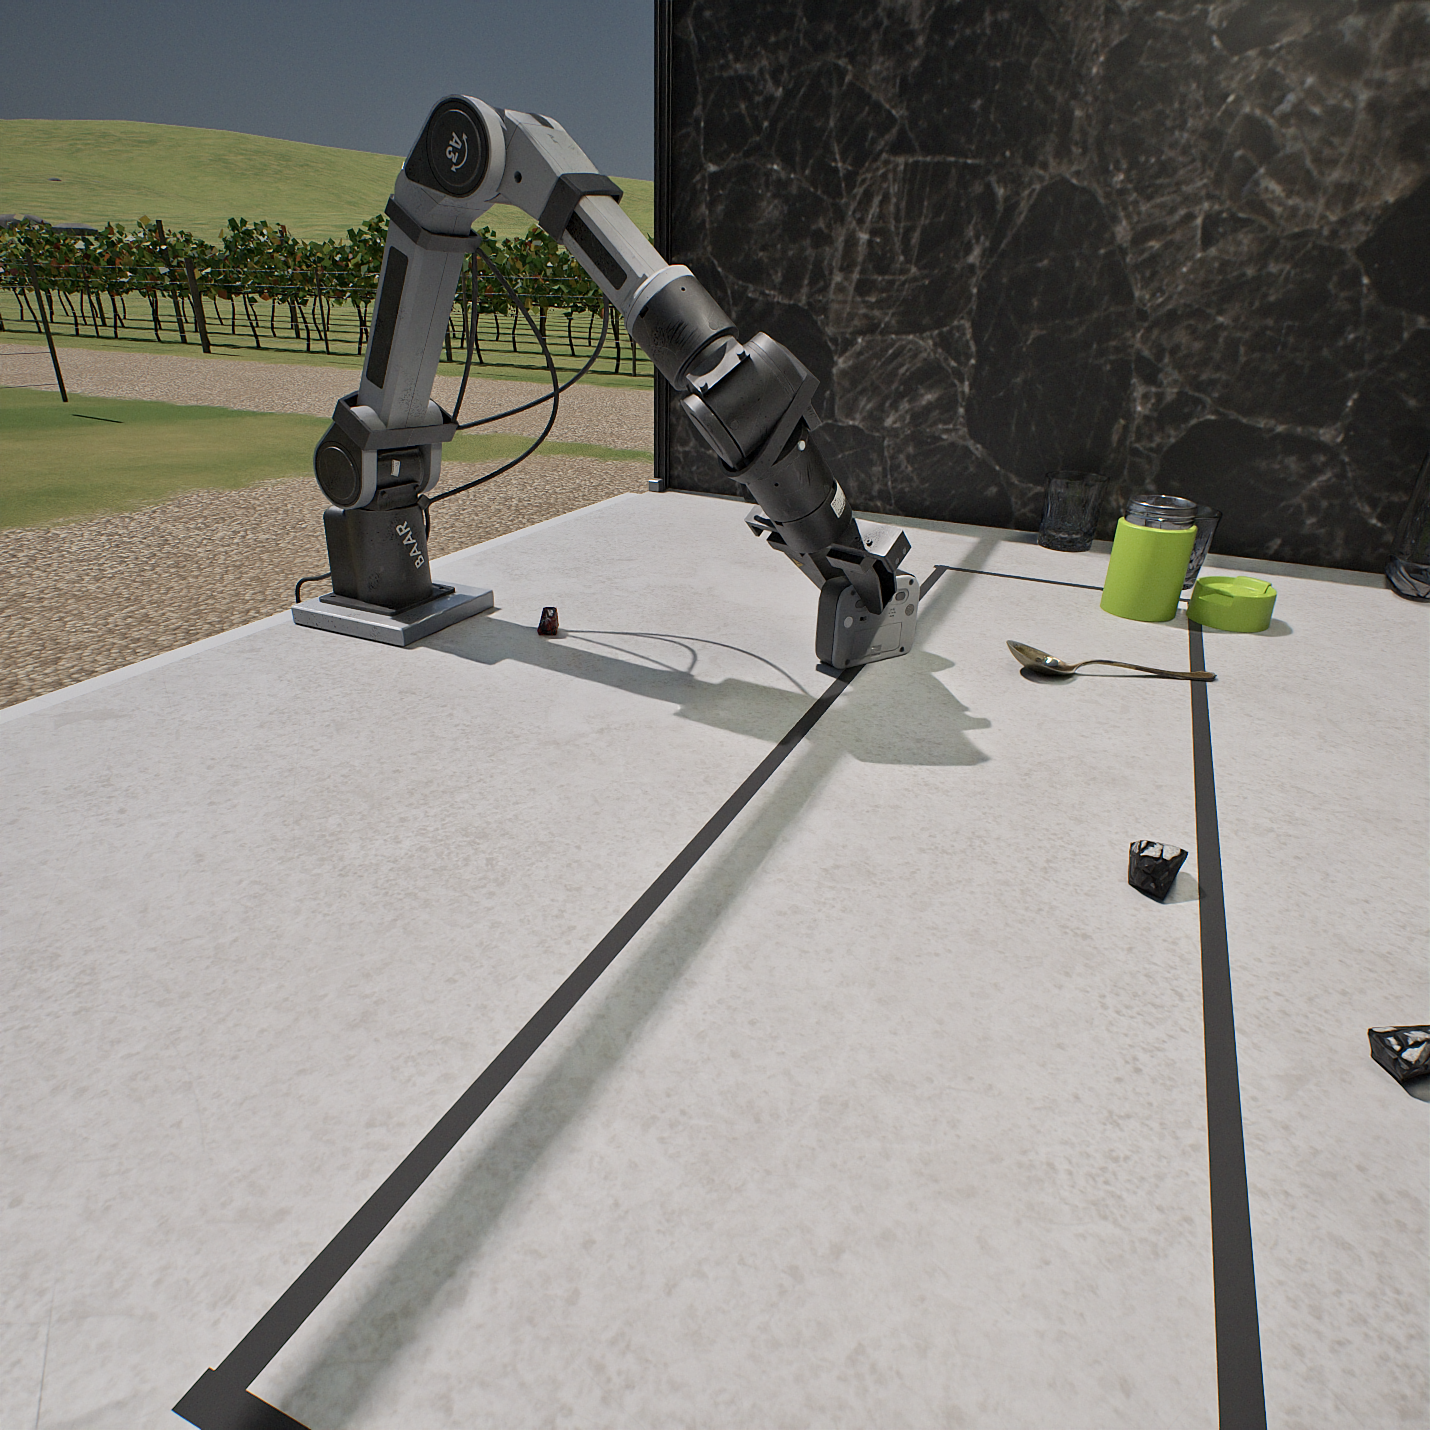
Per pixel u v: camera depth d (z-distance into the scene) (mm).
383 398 754
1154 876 490
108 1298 288
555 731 662
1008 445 1236
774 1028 401
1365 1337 287
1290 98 985
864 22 1122
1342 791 611
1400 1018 417
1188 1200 330
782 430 617
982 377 1217
